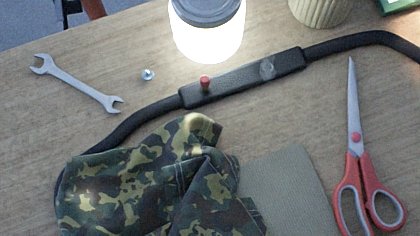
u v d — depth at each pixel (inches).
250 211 27.27
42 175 28.31
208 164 26.65
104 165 28.01
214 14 24.46
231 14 24.49
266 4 30.12
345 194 27.98
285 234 27.38
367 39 29.03
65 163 28.43
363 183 27.64
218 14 24.42
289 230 27.42
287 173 28.00
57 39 29.81
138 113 28.31
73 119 28.90
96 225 26.83
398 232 27.57
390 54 29.48
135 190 27.64
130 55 29.59
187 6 24.52
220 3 24.53
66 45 29.74
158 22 29.96
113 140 28.01
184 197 26.87
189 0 24.57
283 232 27.40
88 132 28.75
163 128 27.91
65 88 29.25
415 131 28.61
